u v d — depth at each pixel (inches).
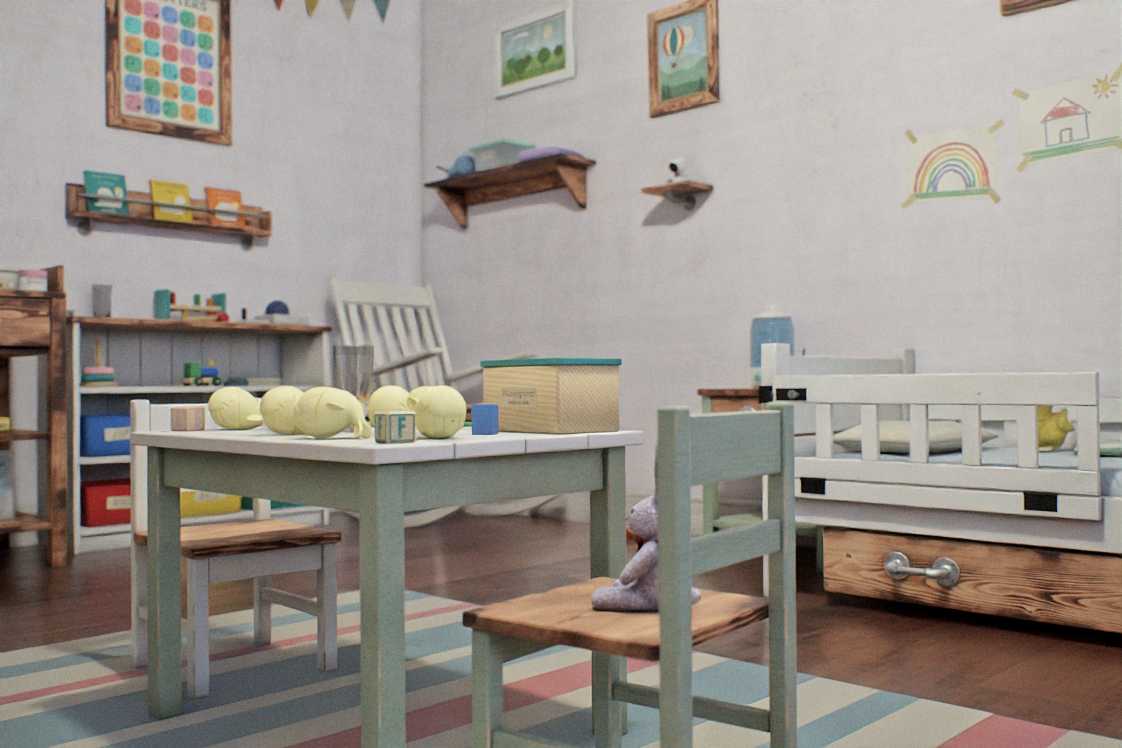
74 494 138.38
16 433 126.96
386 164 192.22
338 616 99.65
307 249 179.97
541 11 174.68
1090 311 115.77
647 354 159.62
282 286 176.38
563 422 62.00
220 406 70.30
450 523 166.83
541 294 175.50
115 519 143.35
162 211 159.32
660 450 45.31
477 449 55.82
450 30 192.15
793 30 142.09
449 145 192.21
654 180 158.78
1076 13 116.84
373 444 53.17
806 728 66.30
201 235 166.07
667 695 45.01
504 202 181.89
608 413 64.41
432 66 195.73
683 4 154.10
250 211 171.65
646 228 159.84
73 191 148.83
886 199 132.65
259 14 173.95
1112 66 114.24
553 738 64.87
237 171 170.71
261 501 88.74
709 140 151.73
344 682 77.42
